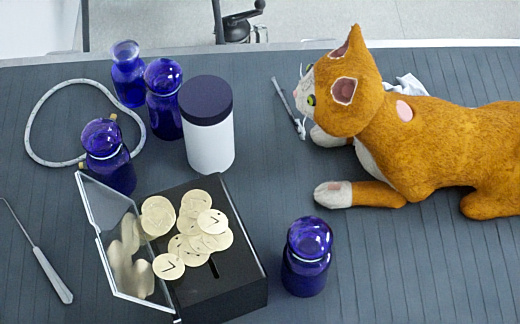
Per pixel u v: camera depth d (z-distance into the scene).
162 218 0.827
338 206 0.944
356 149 0.936
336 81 0.801
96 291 0.890
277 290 0.893
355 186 0.943
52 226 0.945
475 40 1.146
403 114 0.870
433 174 0.896
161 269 0.786
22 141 1.026
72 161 0.996
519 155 0.897
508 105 0.949
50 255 0.919
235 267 0.803
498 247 0.924
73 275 0.904
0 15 1.408
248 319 0.871
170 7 2.346
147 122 1.043
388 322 0.867
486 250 0.922
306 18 2.314
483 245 0.926
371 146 0.885
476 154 0.893
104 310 0.876
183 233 0.819
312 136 1.005
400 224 0.946
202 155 0.944
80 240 0.933
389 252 0.923
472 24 2.308
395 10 2.339
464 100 1.067
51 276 0.896
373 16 2.321
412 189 0.908
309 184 0.983
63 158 1.008
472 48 1.130
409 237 0.935
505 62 1.114
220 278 0.795
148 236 0.824
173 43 2.251
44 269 0.902
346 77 0.795
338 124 0.815
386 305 0.880
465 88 1.081
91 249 0.925
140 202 0.852
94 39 2.266
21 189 0.978
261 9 2.024
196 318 0.818
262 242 0.932
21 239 0.933
